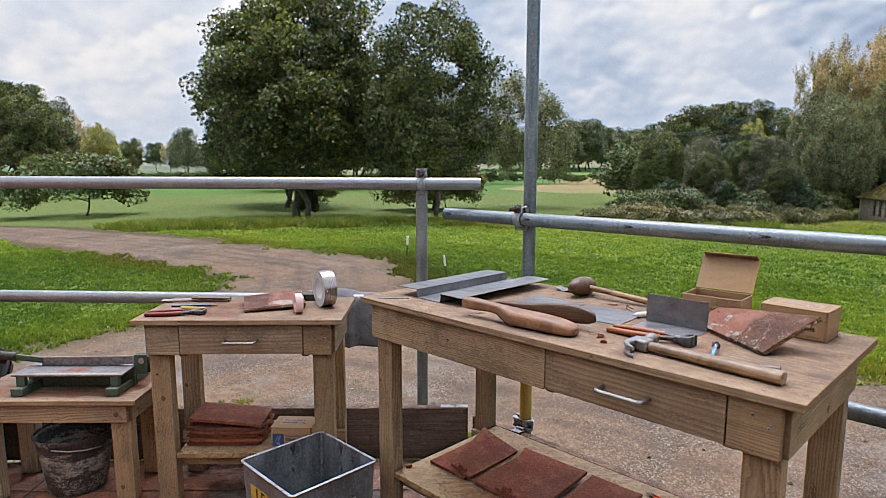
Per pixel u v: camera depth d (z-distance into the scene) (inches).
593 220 79.19
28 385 86.63
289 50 1838.33
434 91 1824.72
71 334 533.89
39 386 88.93
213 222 1586.83
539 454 80.28
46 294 98.27
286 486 79.94
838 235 59.91
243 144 1883.64
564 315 62.29
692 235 69.94
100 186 95.91
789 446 44.08
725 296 66.01
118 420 84.92
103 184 95.69
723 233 67.40
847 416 60.68
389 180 95.95
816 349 54.43
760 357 52.16
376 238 1299.86
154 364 83.45
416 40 1781.37
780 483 44.86
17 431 99.16
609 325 62.82
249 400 384.97
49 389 88.23
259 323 81.19
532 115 87.11
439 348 68.48
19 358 89.40
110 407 84.64
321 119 1839.76
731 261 66.94
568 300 74.71
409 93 1780.22
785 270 862.49
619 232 76.80
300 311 84.63
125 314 594.07
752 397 44.14
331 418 84.72
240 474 95.27
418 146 1742.84
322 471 83.67
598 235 1389.03
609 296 77.00
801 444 46.28
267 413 91.53
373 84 1904.17
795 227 1793.40
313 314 84.20
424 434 99.64
